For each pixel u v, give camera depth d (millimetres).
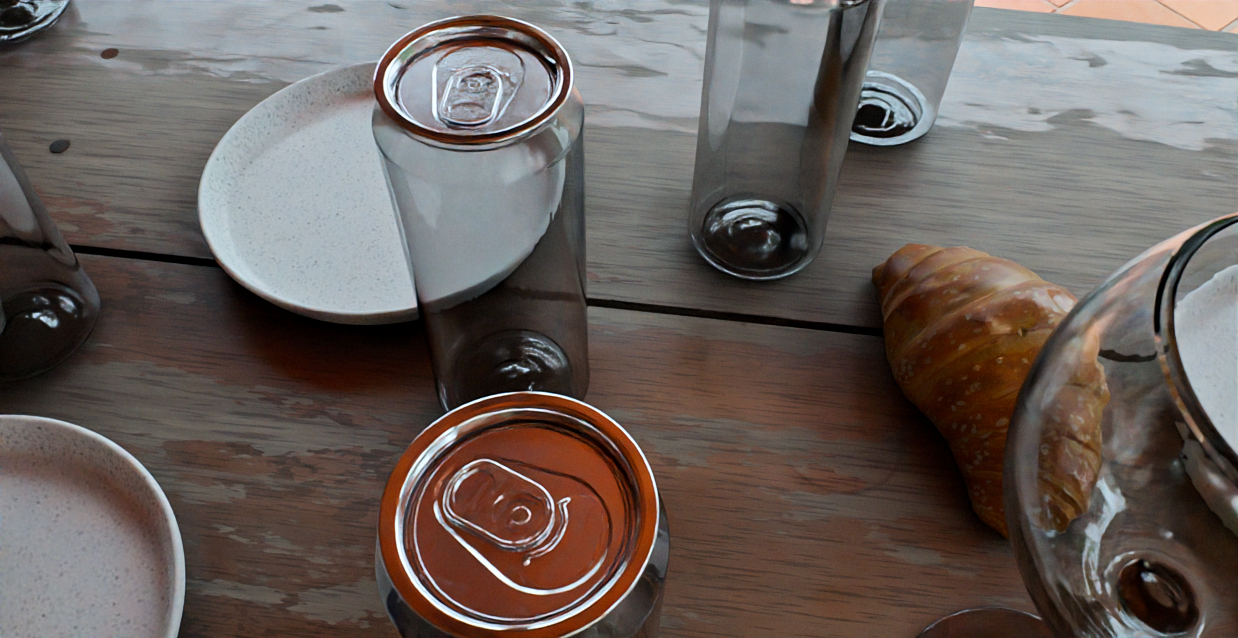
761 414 434
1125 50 595
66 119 540
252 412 430
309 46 581
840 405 438
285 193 499
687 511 406
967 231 502
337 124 530
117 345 450
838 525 403
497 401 234
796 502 409
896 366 424
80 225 493
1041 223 507
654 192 515
